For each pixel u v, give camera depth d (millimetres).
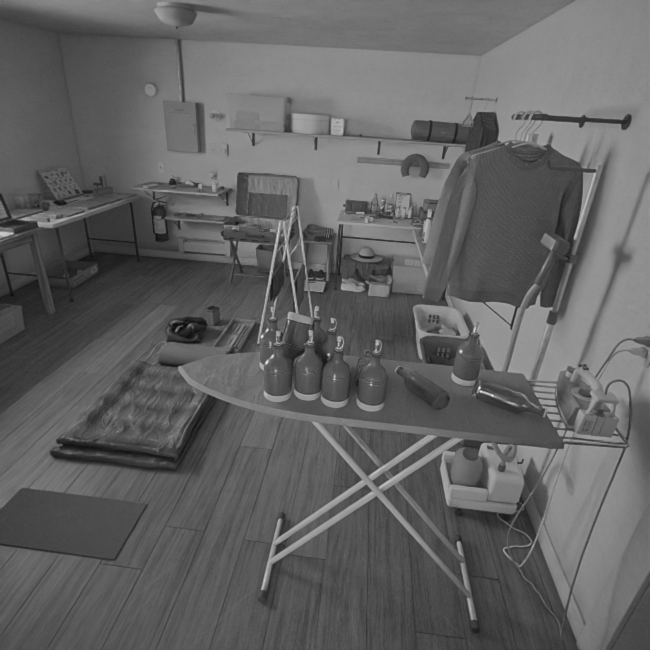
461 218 1884
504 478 1983
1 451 2302
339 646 1553
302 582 1756
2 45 3815
